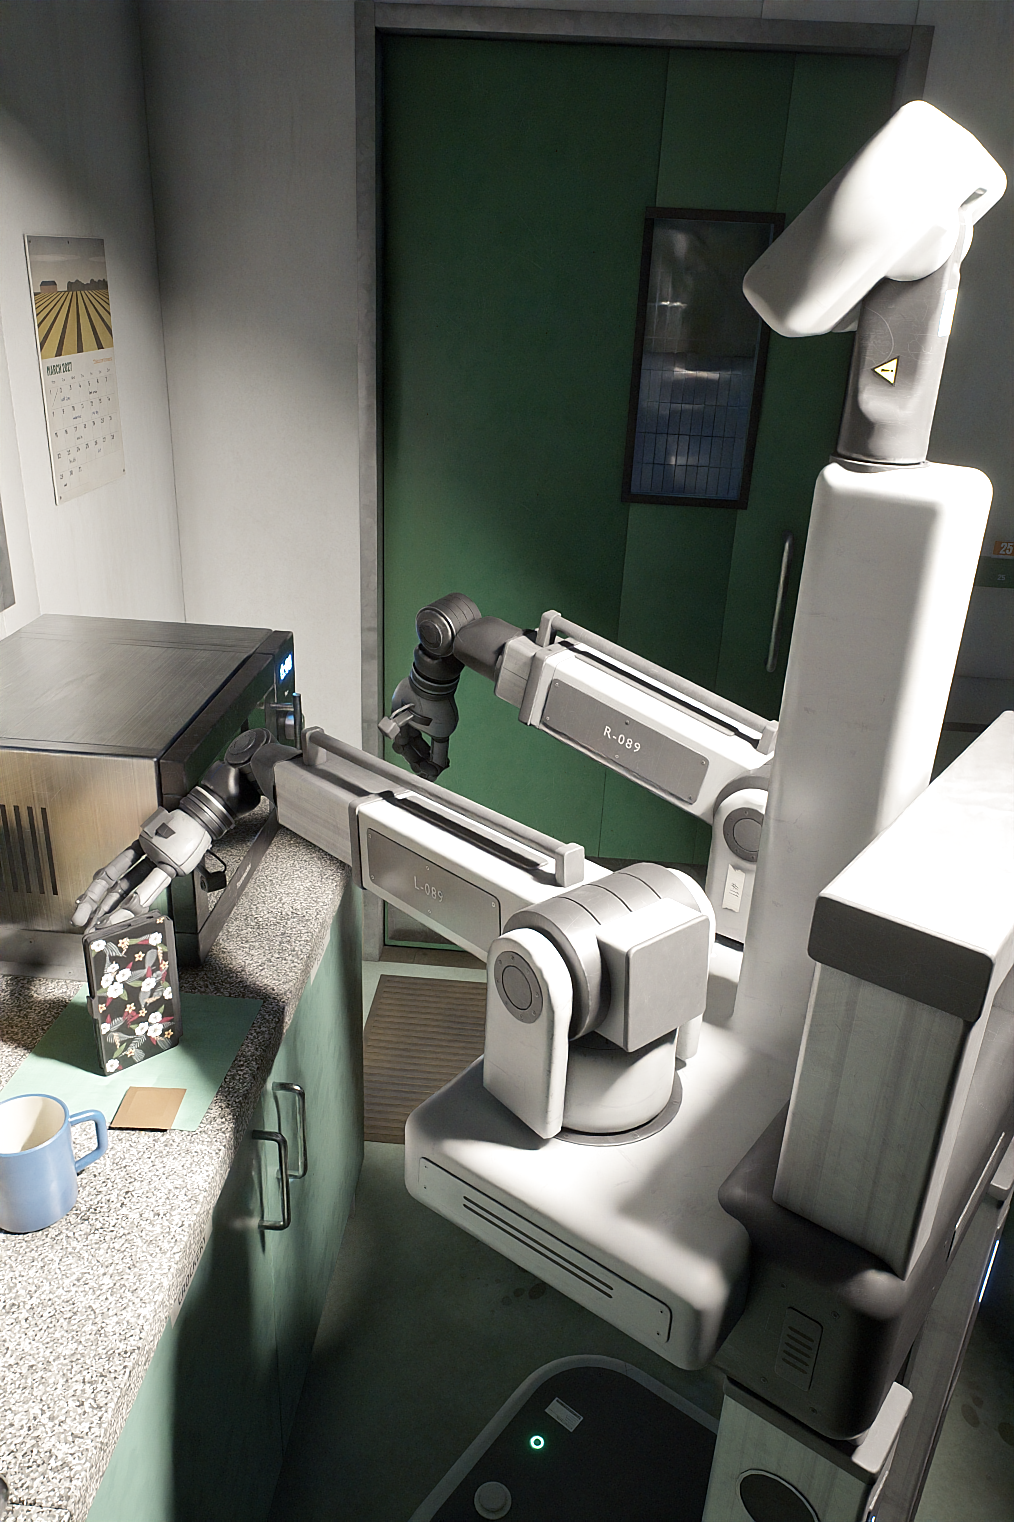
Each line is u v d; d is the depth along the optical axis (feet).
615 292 7.661
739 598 8.467
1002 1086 3.103
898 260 2.358
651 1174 2.743
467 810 3.163
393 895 3.357
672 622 8.579
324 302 7.626
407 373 7.971
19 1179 3.211
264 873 5.265
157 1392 3.366
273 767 3.858
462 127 7.321
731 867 3.559
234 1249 4.120
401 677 8.918
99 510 6.971
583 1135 2.847
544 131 7.298
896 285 2.430
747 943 3.133
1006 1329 6.659
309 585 8.449
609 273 7.615
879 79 7.052
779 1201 2.628
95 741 4.220
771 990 3.119
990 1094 3.050
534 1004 2.653
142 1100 3.791
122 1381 2.897
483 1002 9.299
